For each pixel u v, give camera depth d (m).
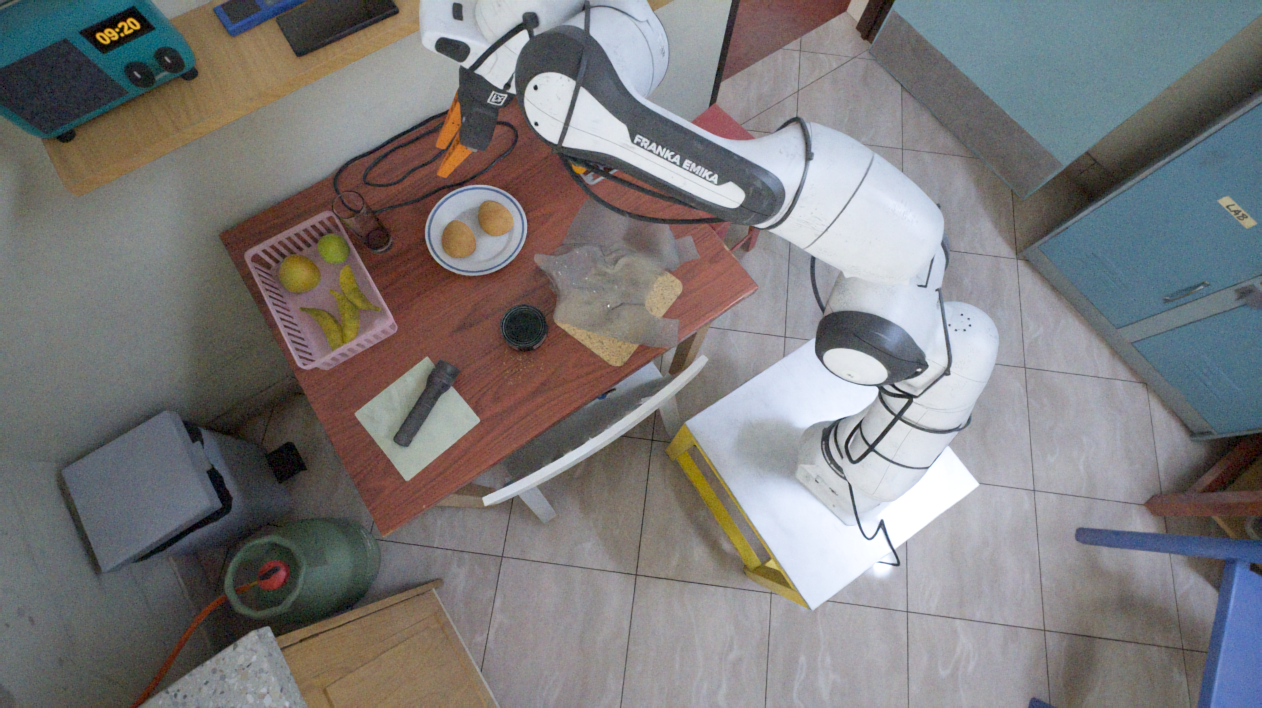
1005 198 2.011
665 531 1.663
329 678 0.905
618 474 1.707
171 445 1.313
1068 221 1.723
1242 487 1.611
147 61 0.686
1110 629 1.612
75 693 1.106
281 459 1.638
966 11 1.780
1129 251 1.609
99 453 1.304
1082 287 1.795
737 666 1.565
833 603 1.616
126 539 1.253
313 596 1.334
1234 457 1.643
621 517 1.671
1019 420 1.781
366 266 1.072
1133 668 1.585
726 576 1.631
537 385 1.013
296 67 0.751
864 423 0.822
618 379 1.020
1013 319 1.879
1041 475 1.733
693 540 1.657
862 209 0.496
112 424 1.390
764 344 1.835
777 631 1.592
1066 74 1.650
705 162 0.463
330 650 0.938
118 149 0.709
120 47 0.658
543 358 1.027
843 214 0.500
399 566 1.620
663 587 1.619
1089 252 1.711
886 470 0.786
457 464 0.970
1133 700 1.562
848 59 2.172
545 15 0.492
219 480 1.366
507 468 1.283
